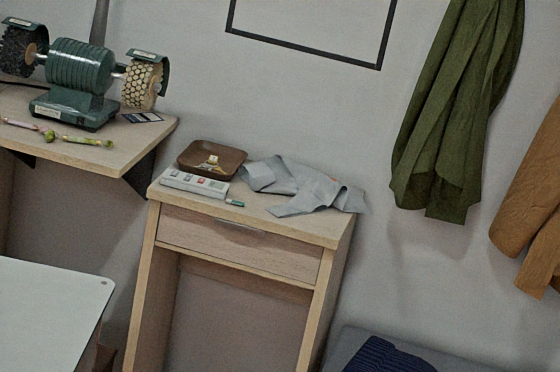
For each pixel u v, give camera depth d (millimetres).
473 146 2534
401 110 2697
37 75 2893
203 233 2596
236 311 2987
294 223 2534
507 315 2809
